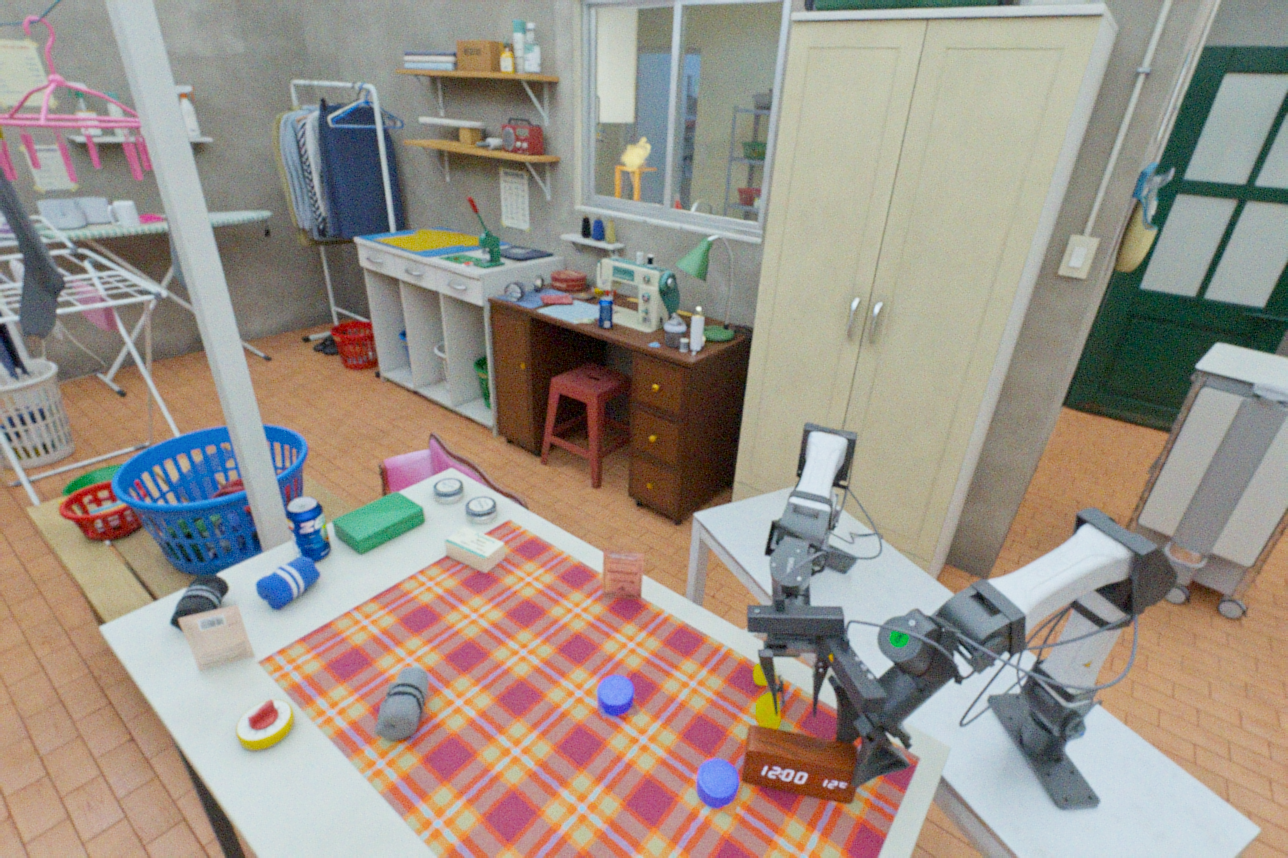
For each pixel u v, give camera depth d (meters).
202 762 0.856
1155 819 0.936
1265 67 3.054
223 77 3.733
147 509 1.440
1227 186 3.273
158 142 1.056
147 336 2.436
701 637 1.108
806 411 2.234
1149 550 0.771
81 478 2.575
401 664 1.020
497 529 1.350
